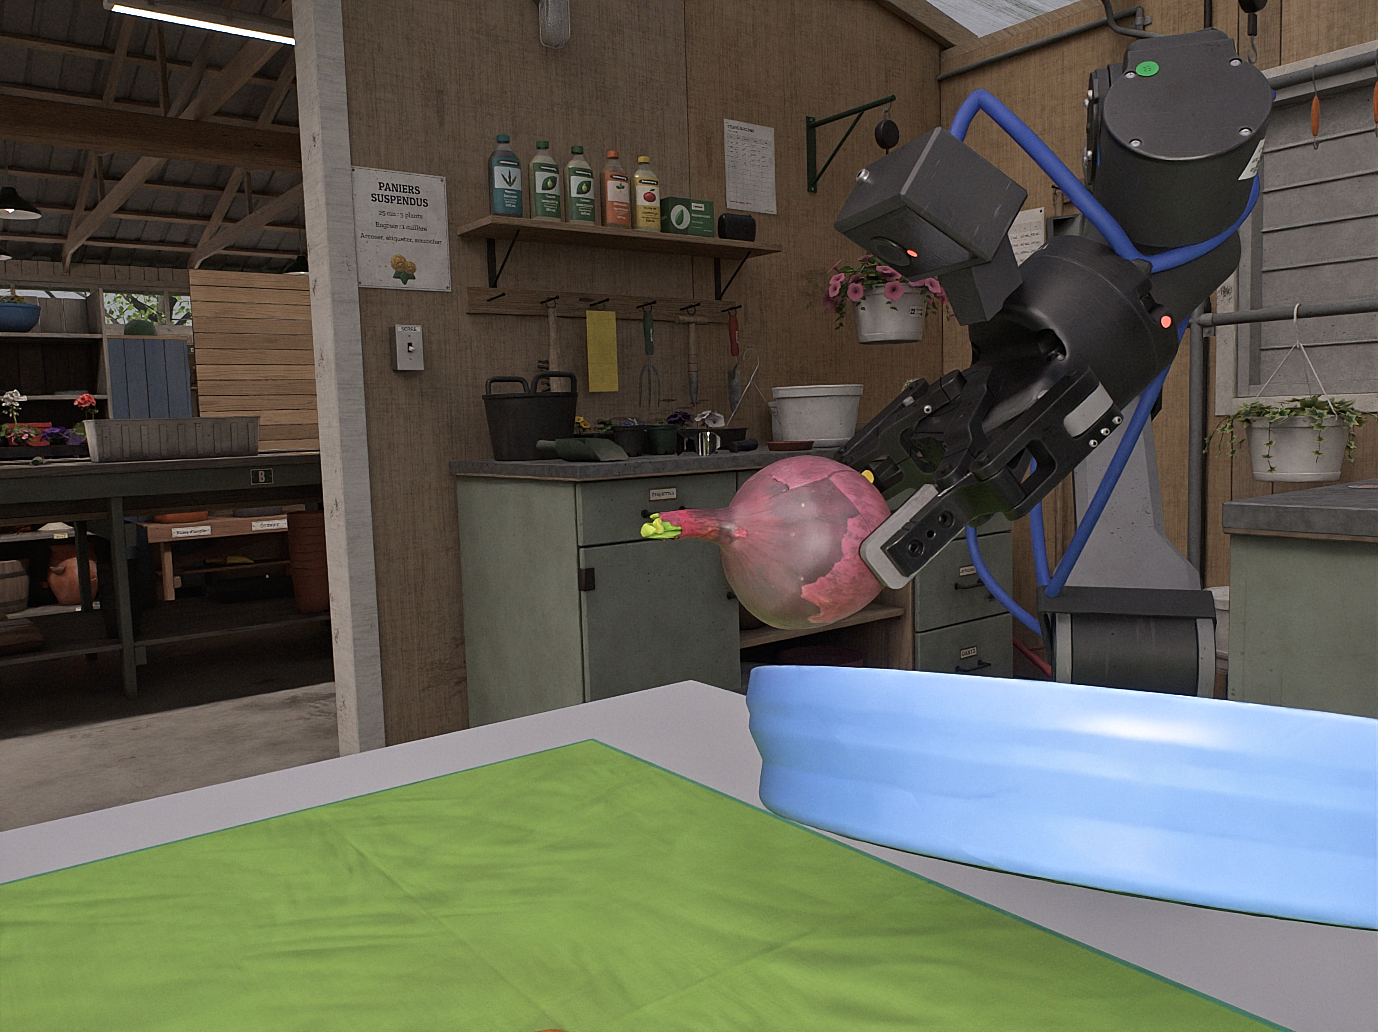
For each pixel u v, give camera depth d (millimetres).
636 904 572
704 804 717
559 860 633
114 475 3861
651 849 645
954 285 439
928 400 452
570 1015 467
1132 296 415
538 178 2745
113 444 3902
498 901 581
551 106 2950
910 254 434
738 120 3366
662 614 2477
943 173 394
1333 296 3028
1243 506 1160
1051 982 481
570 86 2984
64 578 5562
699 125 3272
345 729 2769
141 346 6126
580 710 964
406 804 735
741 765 797
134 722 3645
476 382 2855
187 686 4143
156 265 11392
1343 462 2969
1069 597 588
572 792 748
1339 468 2709
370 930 552
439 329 2781
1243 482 3192
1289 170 3094
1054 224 712
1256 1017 448
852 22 3655
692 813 701
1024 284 429
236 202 10452
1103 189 420
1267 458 2642
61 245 10559
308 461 4279
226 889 607
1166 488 3385
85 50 7793
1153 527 631
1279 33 3009
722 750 835
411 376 2741
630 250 3139
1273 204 3136
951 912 551
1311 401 2693
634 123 3124
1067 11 3524
